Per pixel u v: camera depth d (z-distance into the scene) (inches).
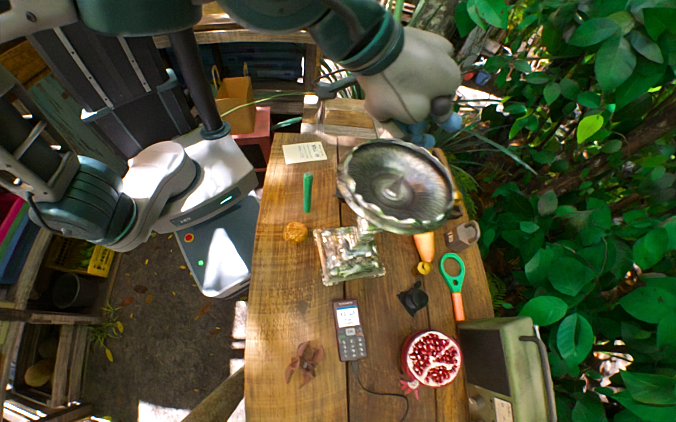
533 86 24.75
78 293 28.23
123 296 35.34
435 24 31.29
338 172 6.91
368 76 6.18
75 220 7.33
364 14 3.79
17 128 3.93
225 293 32.84
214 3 29.43
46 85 20.04
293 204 17.24
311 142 20.85
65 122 26.04
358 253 12.74
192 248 33.90
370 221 6.21
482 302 15.23
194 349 33.74
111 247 11.14
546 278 28.77
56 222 6.95
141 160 14.26
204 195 17.13
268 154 43.74
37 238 21.51
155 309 35.73
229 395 11.02
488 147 52.22
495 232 33.47
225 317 37.81
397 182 7.16
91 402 23.39
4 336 13.47
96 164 8.60
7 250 16.06
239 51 56.24
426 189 7.55
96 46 8.80
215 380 31.69
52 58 7.28
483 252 40.81
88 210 7.98
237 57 58.07
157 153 14.78
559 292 20.85
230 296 36.25
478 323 12.06
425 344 11.48
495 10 22.42
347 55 5.18
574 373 19.50
